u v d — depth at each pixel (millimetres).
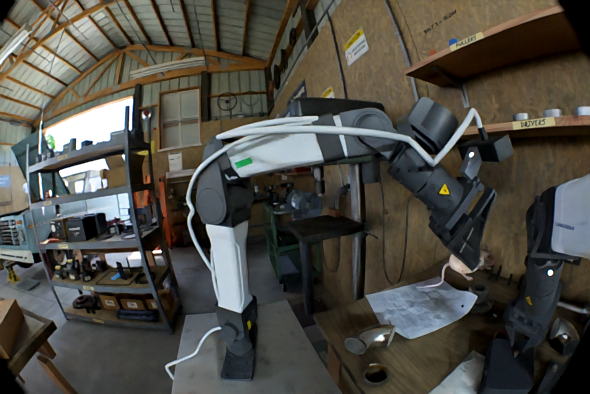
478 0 232
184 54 3547
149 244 1642
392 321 390
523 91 241
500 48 211
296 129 180
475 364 166
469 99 451
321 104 771
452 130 201
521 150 299
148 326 1230
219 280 344
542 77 156
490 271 386
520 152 304
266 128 191
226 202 291
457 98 499
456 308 343
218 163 286
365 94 1037
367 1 752
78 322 1016
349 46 1055
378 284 1108
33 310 728
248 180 364
